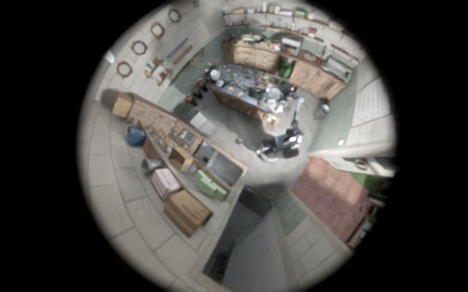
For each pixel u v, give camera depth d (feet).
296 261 1.594
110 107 2.814
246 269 2.765
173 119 6.165
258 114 7.210
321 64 4.224
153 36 2.629
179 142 6.001
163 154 3.868
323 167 6.066
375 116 1.424
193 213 1.596
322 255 1.144
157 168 2.276
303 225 2.642
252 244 4.428
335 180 5.576
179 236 1.349
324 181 5.881
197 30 4.309
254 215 6.935
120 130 2.516
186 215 1.442
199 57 6.489
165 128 5.925
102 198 0.713
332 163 5.566
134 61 2.815
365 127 1.873
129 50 2.157
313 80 5.478
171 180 2.101
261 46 5.583
